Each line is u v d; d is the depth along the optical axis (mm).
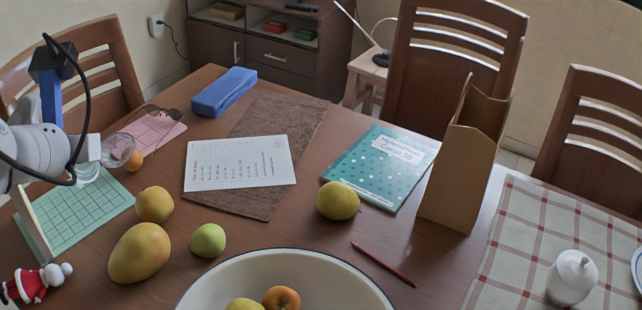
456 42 1297
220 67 1217
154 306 609
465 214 735
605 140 925
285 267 636
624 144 899
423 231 764
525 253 719
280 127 989
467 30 1270
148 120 993
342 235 752
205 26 2310
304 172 878
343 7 2093
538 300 636
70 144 507
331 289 625
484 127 831
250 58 2268
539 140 2087
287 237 742
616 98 878
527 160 2155
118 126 974
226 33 2259
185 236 728
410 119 1459
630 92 857
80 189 792
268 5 2013
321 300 622
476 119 827
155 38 2309
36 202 750
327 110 1061
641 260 670
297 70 2149
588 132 935
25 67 819
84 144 509
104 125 1065
